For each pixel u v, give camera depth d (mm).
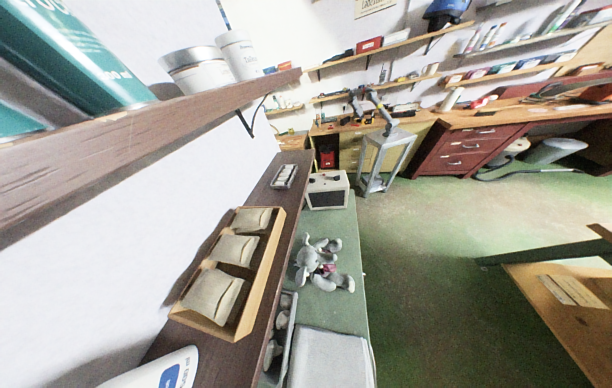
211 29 311
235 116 386
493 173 1582
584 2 826
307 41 1222
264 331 197
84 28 87
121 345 186
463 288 961
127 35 188
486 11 946
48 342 139
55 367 143
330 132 1502
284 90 1590
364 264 1201
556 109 963
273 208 322
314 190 576
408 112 1303
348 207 725
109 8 173
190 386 171
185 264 263
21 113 82
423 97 1414
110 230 176
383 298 1014
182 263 258
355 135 1493
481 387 693
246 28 1221
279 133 2049
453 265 1064
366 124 1414
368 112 1614
